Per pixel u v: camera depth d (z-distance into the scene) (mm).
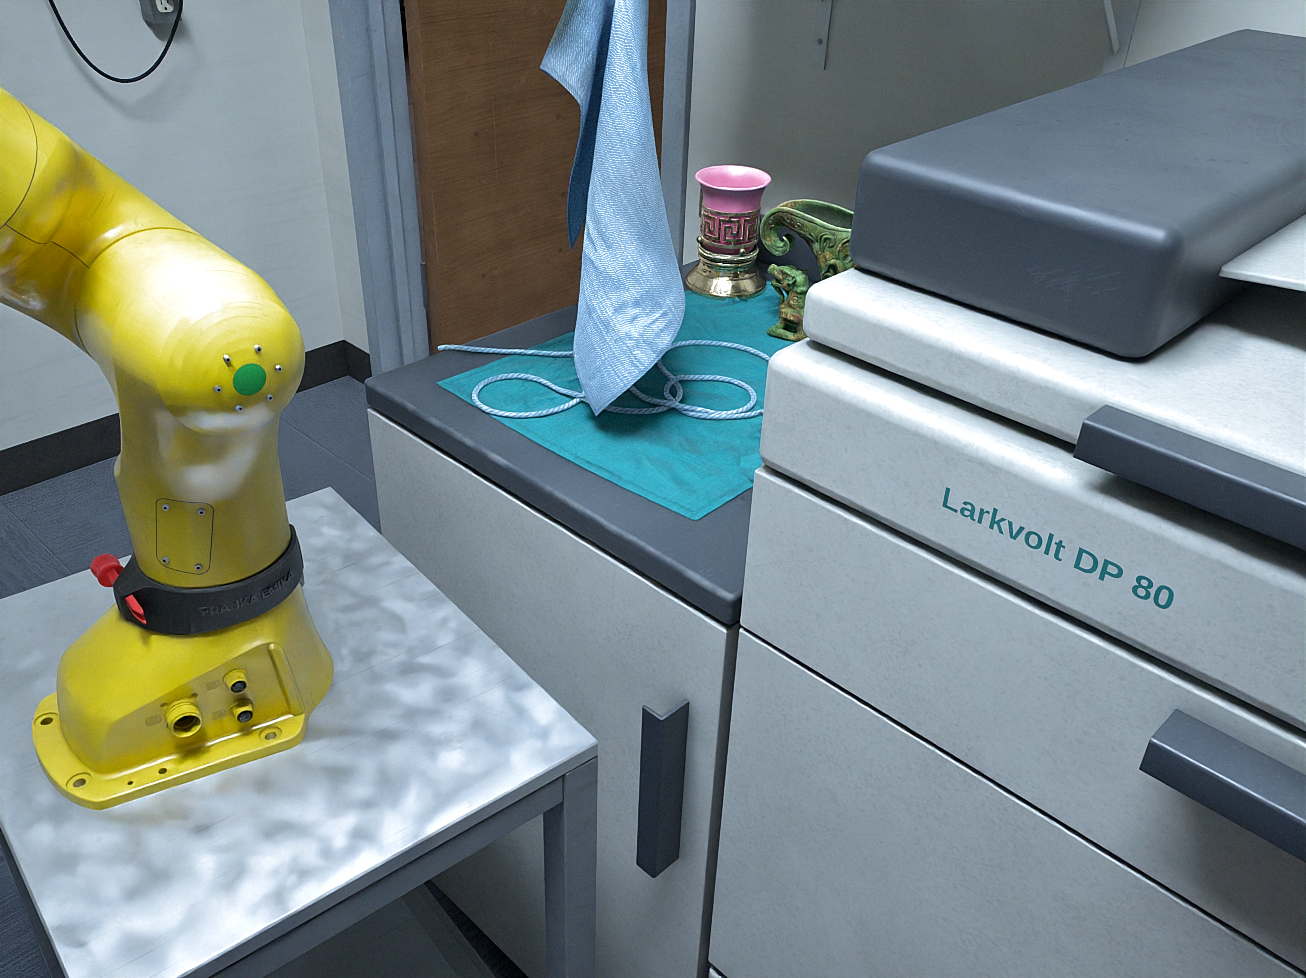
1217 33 1255
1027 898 773
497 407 1123
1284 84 898
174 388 673
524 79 2745
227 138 2487
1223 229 649
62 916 755
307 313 2805
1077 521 638
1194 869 670
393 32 2471
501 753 886
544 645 1107
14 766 863
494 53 2643
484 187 2771
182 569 816
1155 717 650
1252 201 673
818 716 856
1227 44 1025
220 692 858
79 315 726
